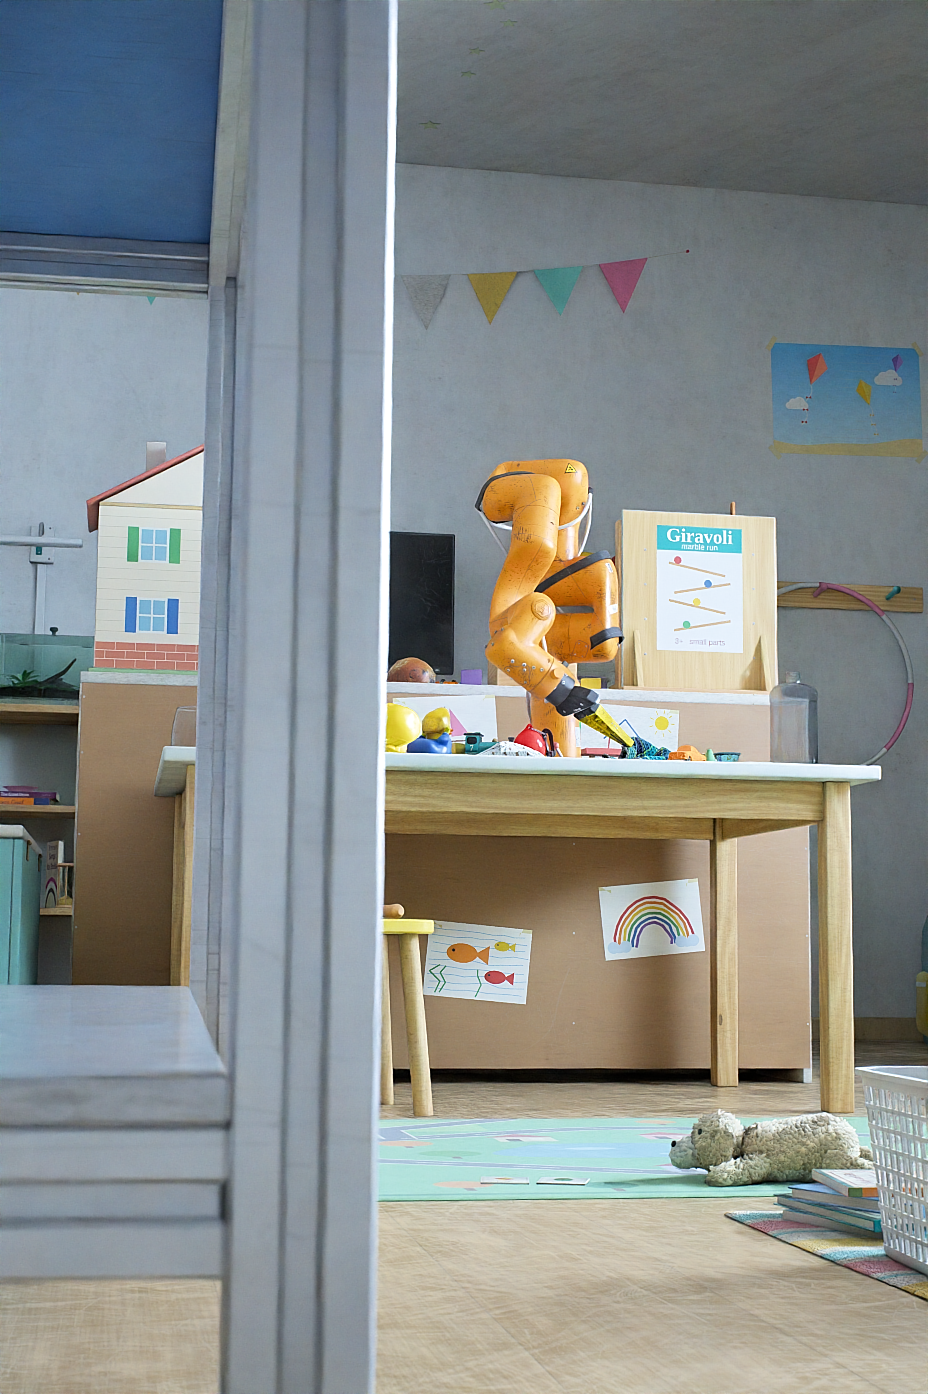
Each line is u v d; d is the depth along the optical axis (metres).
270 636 0.521
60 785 5.633
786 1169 2.222
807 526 6.167
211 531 1.696
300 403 0.531
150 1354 1.278
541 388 6.065
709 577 4.178
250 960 0.510
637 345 6.138
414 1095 3.119
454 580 5.822
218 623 1.696
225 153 1.433
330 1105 0.509
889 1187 1.660
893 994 6.035
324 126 0.549
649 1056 3.946
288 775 0.518
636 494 6.079
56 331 5.819
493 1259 1.684
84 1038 0.717
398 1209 2.000
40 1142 0.497
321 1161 0.508
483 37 5.229
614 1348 1.312
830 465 6.205
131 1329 1.360
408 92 5.570
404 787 3.202
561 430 6.061
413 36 5.227
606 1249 1.747
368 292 0.537
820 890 3.326
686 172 6.121
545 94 5.573
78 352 5.823
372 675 0.524
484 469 6.002
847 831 3.314
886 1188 1.665
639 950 3.968
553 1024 3.919
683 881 4.001
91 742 3.824
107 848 3.805
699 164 6.058
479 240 6.087
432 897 3.906
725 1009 3.883
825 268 6.282
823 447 6.207
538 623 3.431
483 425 6.018
